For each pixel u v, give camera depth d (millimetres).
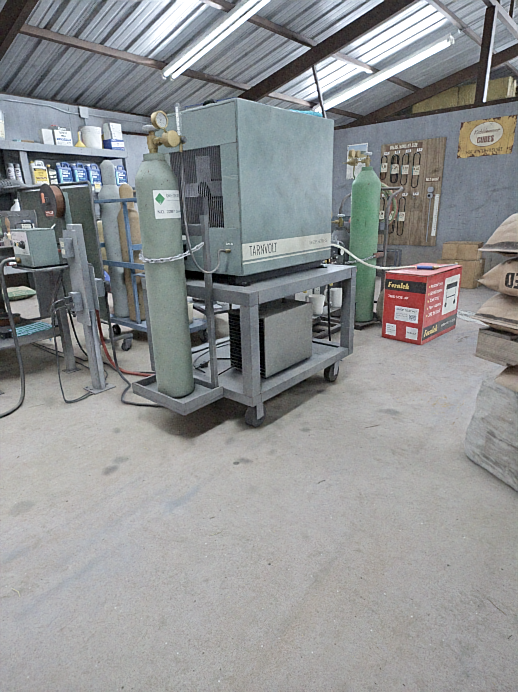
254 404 1987
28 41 4619
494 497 1593
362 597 1208
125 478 1769
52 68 5196
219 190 1977
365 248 3559
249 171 1842
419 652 1060
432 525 1465
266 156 1905
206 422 2204
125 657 1069
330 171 2302
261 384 2138
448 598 1199
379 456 1866
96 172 5882
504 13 5102
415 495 1614
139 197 1788
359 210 3487
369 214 3476
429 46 6551
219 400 2448
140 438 2071
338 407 2321
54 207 2422
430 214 5738
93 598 1232
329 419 2196
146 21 4701
